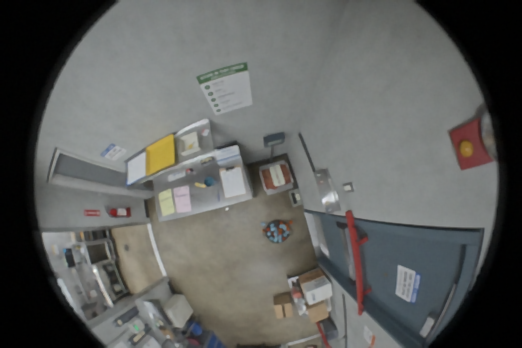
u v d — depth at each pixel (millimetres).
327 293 1302
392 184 430
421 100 181
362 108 477
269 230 2011
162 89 442
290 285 1739
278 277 1902
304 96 874
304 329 1611
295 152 1748
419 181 281
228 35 319
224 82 577
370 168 560
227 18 239
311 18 271
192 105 652
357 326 651
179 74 416
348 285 1028
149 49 217
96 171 846
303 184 1811
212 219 2079
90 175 733
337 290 1232
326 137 907
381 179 497
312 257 1968
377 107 389
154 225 2021
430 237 214
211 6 167
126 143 617
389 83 274
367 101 428
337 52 421
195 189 1270
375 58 263
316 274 1659
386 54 207
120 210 1263
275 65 550
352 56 359
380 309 482
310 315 1233
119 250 1827
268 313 1734
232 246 2002
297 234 2046
